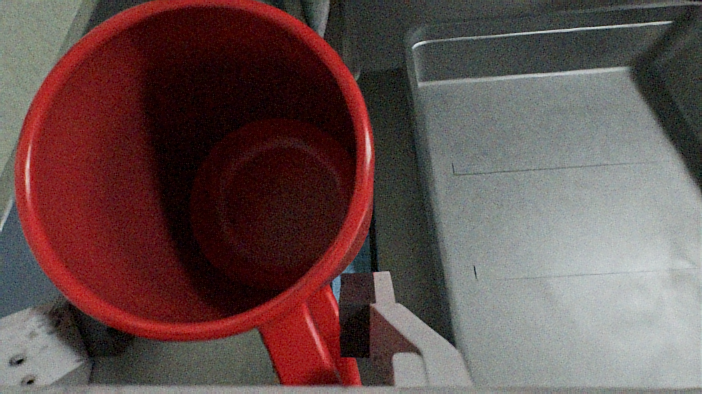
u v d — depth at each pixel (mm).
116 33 75
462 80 421
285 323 76
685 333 281
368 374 282
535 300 300
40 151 73
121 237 94
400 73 439
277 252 159
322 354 75
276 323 75
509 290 305
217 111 130
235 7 75
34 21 296
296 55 86
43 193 73
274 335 75
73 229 78
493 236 329
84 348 85
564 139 376
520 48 393
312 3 471
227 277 142
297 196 163
